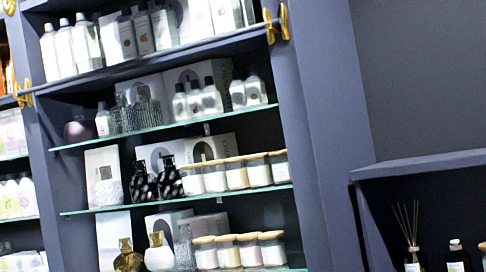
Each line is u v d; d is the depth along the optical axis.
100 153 3.158
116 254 3.140
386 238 2.509
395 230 2.559
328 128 2.426
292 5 2.364
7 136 3.288
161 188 2.825
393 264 2.521
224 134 2.852
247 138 2.888
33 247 3.705
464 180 2.415
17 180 3.488
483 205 2.388
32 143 3.130
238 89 2.568
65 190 3.150
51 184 3.102
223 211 2.993
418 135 2.527
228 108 2.810
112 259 3.156
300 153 2.379
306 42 2.396
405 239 2.556
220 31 2.554
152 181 2.879
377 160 2.624
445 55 2.445
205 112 2.656
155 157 2.983
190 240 2.919
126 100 2.927
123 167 3.290
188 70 2.840
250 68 2.537
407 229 2.548
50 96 3.155
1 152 3.325
